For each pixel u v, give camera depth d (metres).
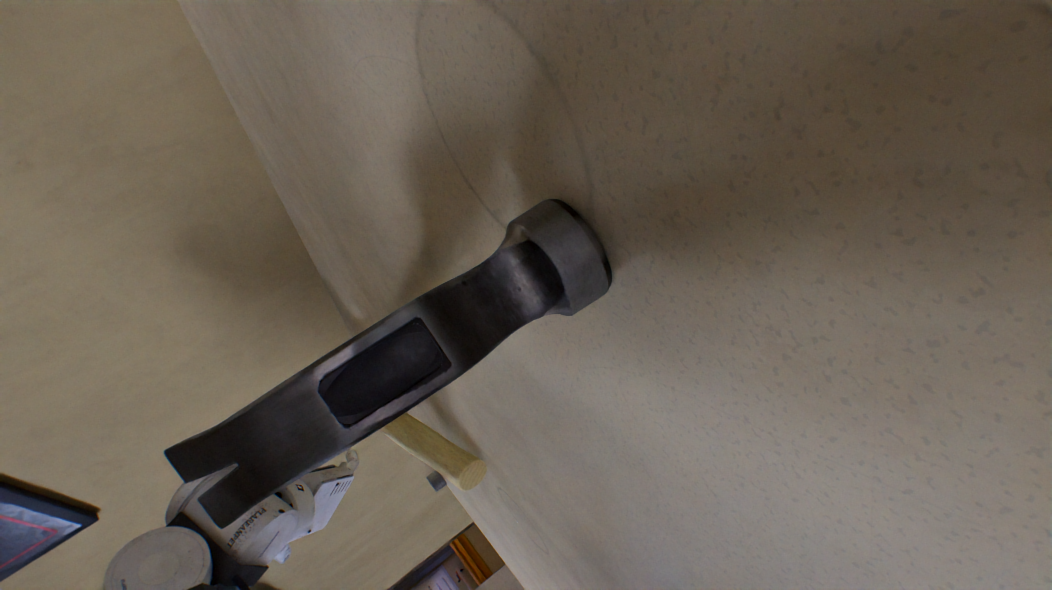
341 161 0.299
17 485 0.667
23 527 0.702
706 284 0.113
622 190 0.118
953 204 0.067
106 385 0.649
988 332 0.072
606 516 0.273
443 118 0.168
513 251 0.130
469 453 0.500
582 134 0.118
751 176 0.089
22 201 0.465
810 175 0.080
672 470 0.178
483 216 0.186
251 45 0.317
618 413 0.188
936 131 0.064
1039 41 0.053
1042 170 0.058
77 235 0.512
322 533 1.375
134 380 0.671
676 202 0.107
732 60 0.080
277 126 0.392
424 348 0.120
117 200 0.513
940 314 0.076
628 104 0.102
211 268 0.632
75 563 0.839
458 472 0.480
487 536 0.964
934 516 0.098
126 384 0.667
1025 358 0.070
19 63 0.404
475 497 0.743
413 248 0.280
